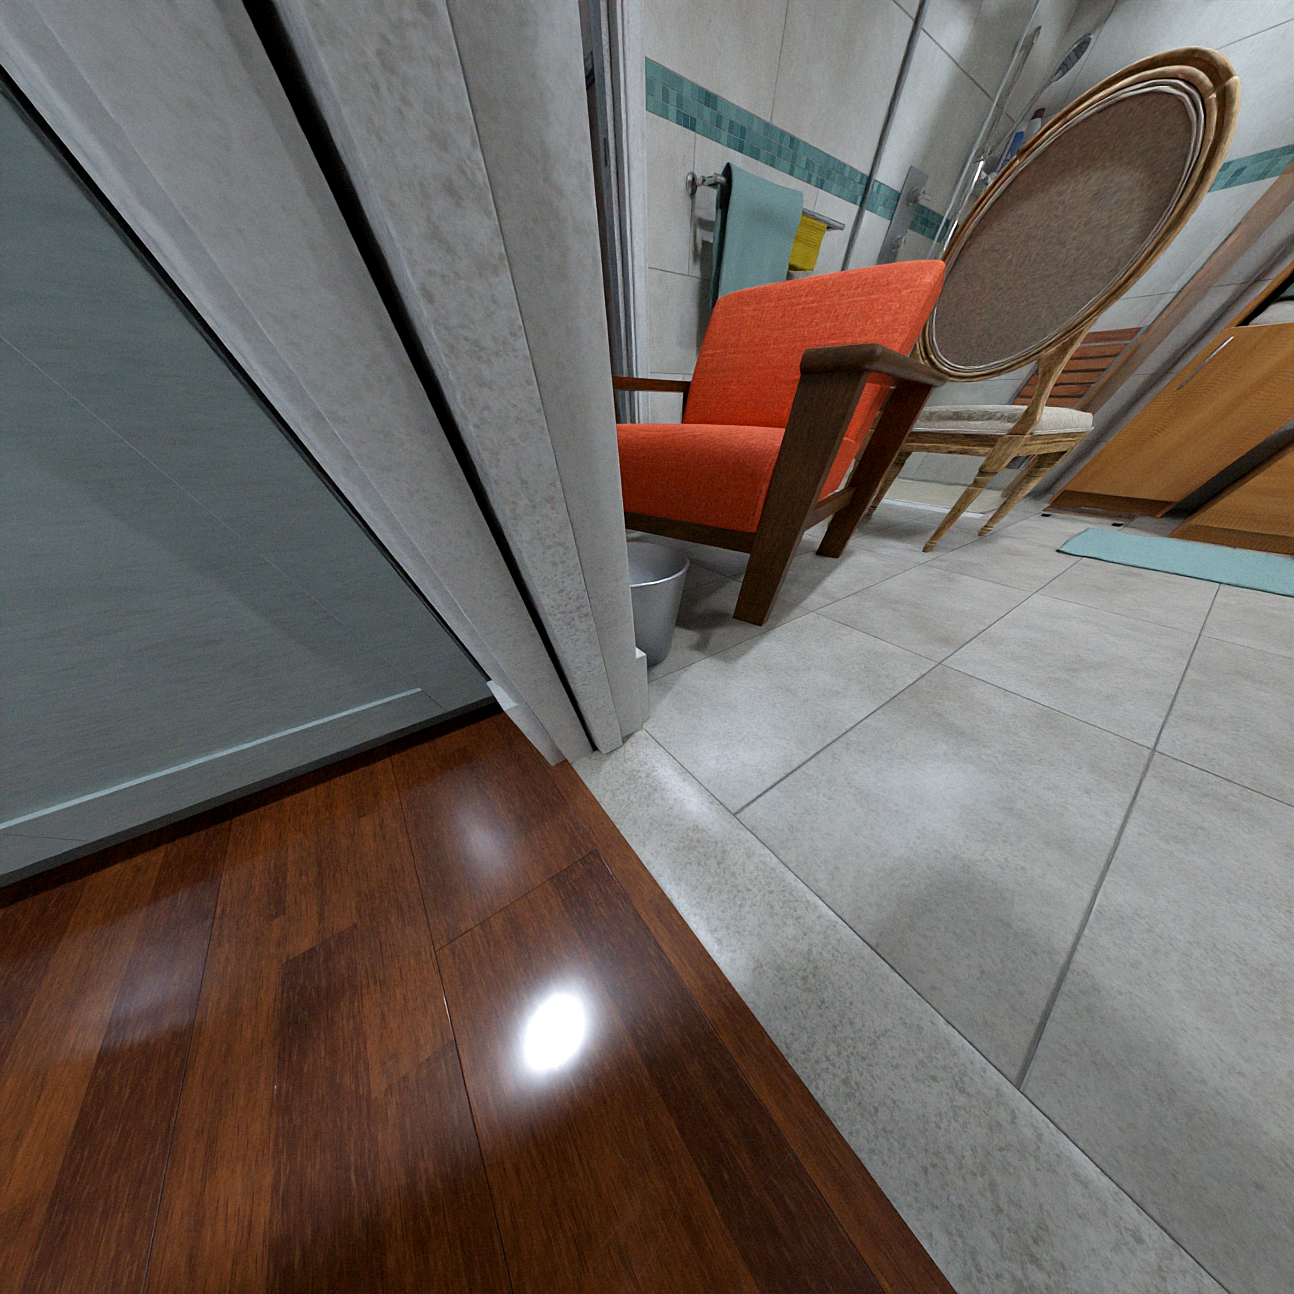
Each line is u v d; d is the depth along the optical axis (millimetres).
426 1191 218
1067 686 603
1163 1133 233
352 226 116
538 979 298
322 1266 199
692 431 568
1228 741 503
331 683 342
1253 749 492
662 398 1397
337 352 115
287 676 314
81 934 325
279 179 90
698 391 895
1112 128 552
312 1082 253
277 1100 247
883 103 1107
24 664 219
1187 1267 196
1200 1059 260
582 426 173
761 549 626
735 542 660
